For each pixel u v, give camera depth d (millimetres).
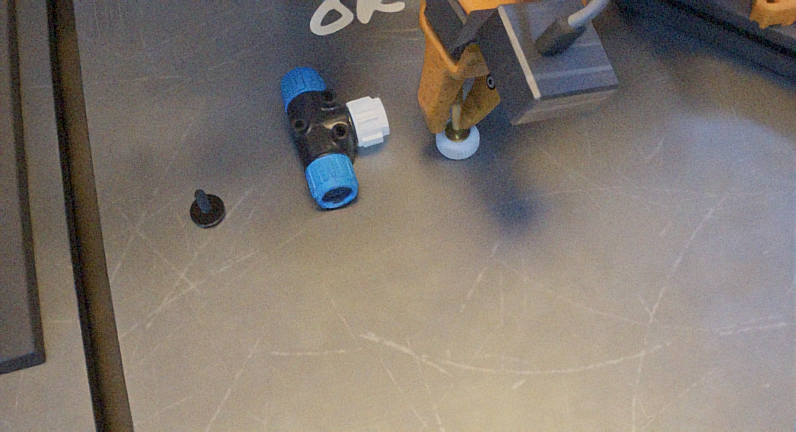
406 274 472
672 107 511
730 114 507
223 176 507
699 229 474
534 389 439
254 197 500
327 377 448
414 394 442
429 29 429
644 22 542
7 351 447
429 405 439
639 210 481
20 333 452
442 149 499
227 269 480
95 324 504
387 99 525
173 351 460
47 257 490
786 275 458
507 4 348
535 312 458
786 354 438
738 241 469
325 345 457
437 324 458
